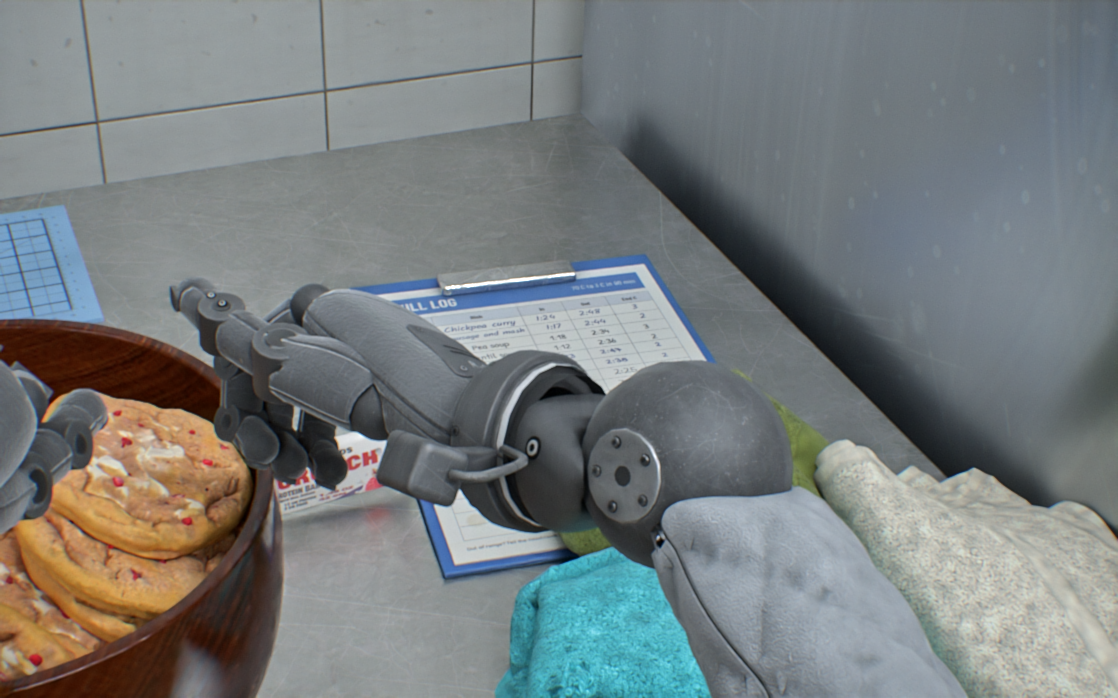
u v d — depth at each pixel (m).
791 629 0.494
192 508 0.714
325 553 0.925
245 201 1.279
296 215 1.263
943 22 0.966
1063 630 0.814
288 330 0.633
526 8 1.498
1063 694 0.793
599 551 0.896
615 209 1.288
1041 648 0.803
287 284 1.175
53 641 0.672
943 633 0.812
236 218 1.256
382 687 0.838
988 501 0.937
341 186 1.306
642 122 1.386
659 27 1.322
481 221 1.264
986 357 0.988
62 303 1.137
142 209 1.263
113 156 1.412
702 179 1.300
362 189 1.303
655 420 0.526
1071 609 0.824
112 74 1.375
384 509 0.961
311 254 1.212
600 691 0.766
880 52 1.034
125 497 0.702
